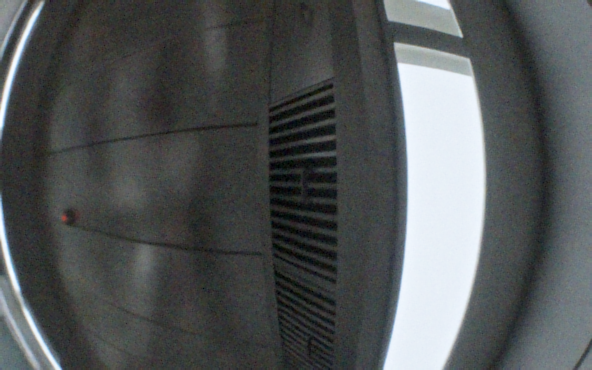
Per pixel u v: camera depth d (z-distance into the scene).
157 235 0.643
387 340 0.359
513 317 0.371
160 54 0.644
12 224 0.446
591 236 0.181
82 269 0.642
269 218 0.603
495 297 0.371
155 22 0.643
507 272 0.371
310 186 0.484
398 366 0.367
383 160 0.371
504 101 0.371
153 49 0.644
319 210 0.495
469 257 0.367
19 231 0.497
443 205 0.367
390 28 0.360
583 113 0.208
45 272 0.633
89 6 0.644
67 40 0.643
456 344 0.359
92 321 0.643
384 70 0.371
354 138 0.392
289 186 0.540
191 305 0.643
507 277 0.371
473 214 0.367
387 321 0.360
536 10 0.250
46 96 0.643
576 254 0.220
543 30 0.260
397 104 0.359
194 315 0.643
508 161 0.371
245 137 0.643
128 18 0.643
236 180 0.643
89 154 0.644
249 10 0.643
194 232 0.643
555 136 0.320
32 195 0.640
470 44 0.371
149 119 0.644
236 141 0.643
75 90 0.645
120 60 0.645
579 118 0.224
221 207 0.643
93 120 0.644
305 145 0.504
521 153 0.371
